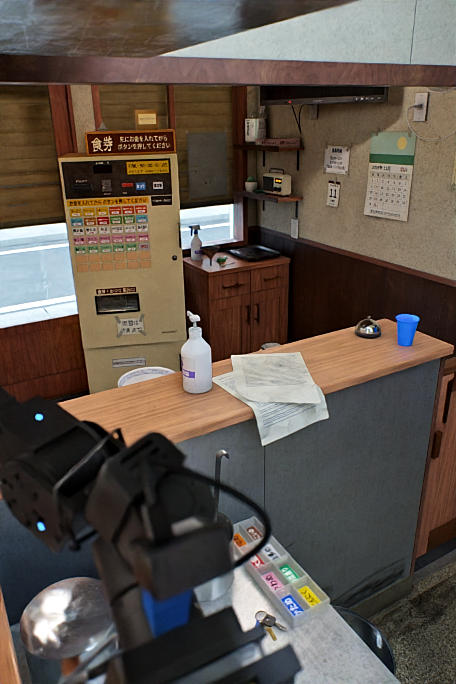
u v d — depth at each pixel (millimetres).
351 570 1804
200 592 1072
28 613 900
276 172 3453
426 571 2145
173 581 250
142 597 335
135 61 939
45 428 408
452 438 1879
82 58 896
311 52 1110
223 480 1376
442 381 1724
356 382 1465
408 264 2733
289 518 1556
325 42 1118
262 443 1317
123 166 2741
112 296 2983
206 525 272
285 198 3329
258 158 3709
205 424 1250
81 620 882
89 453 392
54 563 1200
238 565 357
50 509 368
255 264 3461
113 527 337
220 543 261
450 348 1629
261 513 313
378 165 2767
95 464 406
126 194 2795
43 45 644
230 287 3382
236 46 1027
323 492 1595
